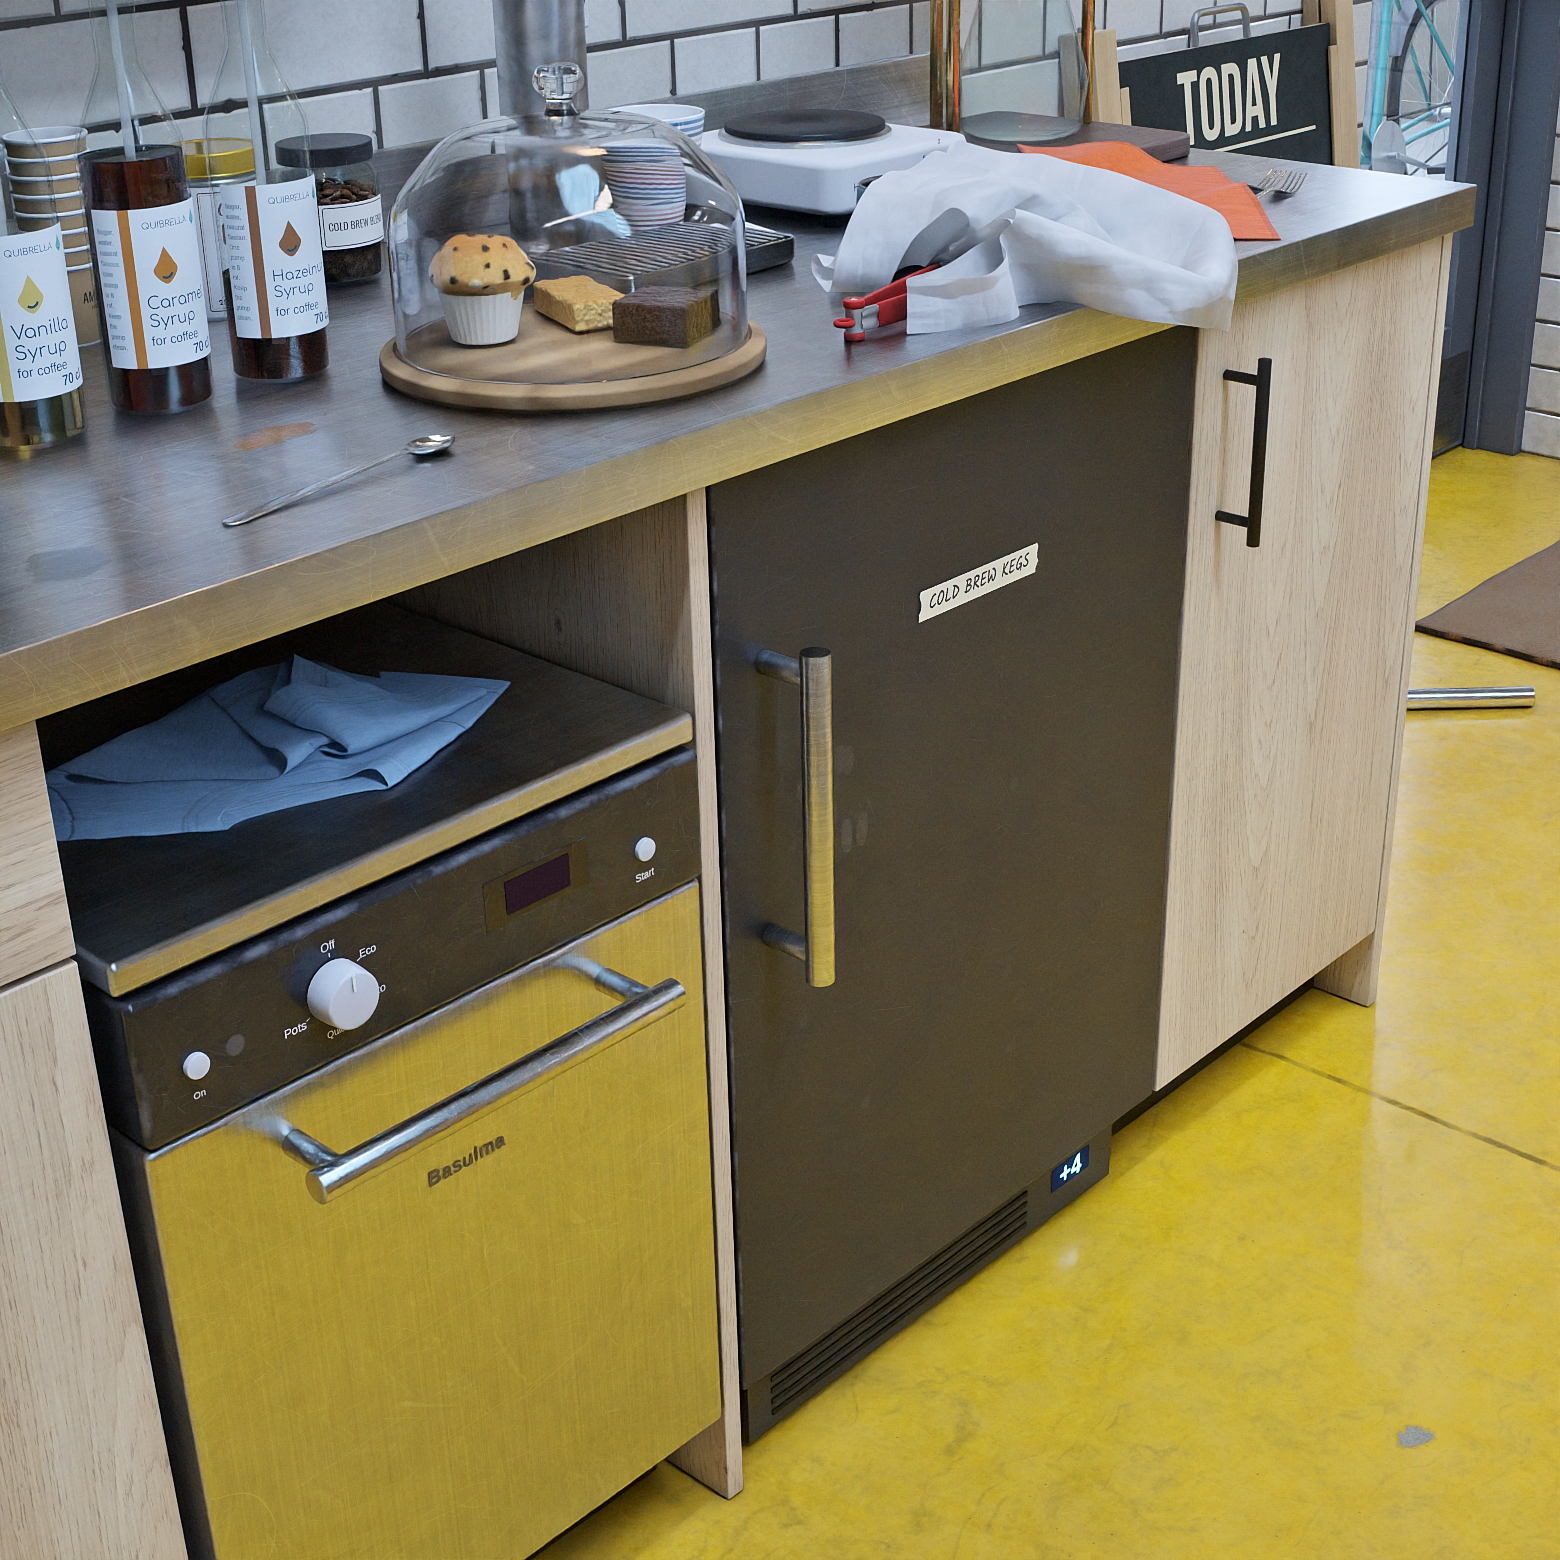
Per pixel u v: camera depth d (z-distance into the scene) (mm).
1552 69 4089
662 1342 1712
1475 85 4099
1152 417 1881
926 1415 1953
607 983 1532
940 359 1619
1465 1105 2364
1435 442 4365
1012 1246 2146
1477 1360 1997
